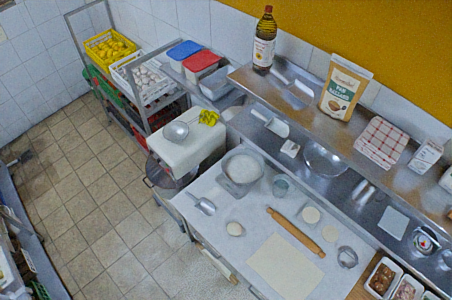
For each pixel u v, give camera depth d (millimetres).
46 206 2621
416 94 884
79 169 2913
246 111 1529
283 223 1622
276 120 1461
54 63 3058
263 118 1454
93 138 3183
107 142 3147
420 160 873
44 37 2769
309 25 1065
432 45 743
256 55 1195
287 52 1239
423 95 864
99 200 2691
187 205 1743
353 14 894
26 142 3143
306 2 1006
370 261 1504
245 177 1772
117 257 2342
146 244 2431
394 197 878
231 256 1546
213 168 1914
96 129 3270
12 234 2152
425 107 882
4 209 2186
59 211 2594
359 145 961
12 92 2831
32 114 3205
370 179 924
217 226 1660
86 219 2557
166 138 1821
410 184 886
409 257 1022
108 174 2882
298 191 1805
